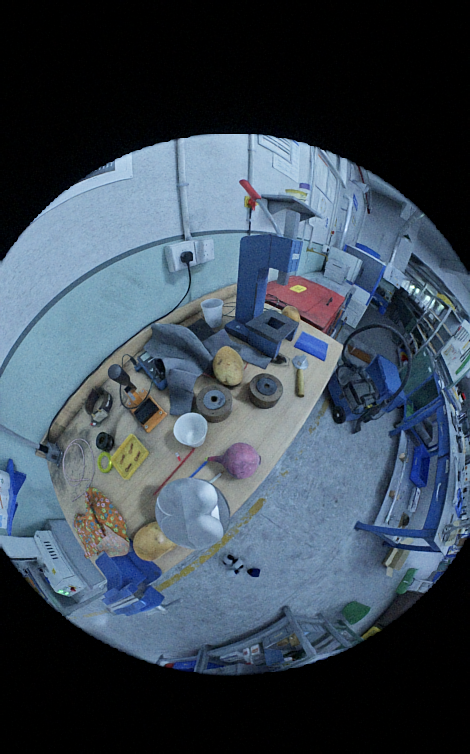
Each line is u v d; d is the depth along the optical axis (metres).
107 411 0.379
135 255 0.253
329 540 0.783
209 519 0.141
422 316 0.937
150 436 0.356
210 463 0.331
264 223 0.414
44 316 0.146
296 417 0.379
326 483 1.021
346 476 1.030
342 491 0.974
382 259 1.650
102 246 0.156
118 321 0.370
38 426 0.247
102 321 0.323
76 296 0.202
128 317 0.390
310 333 0.540
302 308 0.630
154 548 0.178
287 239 0.190
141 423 0.344
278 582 0.638
